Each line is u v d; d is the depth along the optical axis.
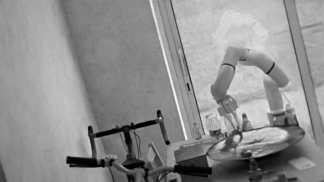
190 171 3.260
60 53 4.441
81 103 4.665
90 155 4.577
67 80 4.454
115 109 4.929
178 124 4.918
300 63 4.910
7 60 3.443
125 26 4.814
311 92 4.943
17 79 3.522
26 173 3.333
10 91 3.382
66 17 4.814
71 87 4.510
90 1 4.798
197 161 3.458
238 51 4.037
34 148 3.529
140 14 4.792
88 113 4.788
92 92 4.917
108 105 4.927
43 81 3.946
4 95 3.289
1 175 3.072
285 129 3.848
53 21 4.457
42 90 3.888
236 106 3.977
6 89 3.334
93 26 4.829
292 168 3.446
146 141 4.956
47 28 4.282
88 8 4.808
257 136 3.901
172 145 4.348
